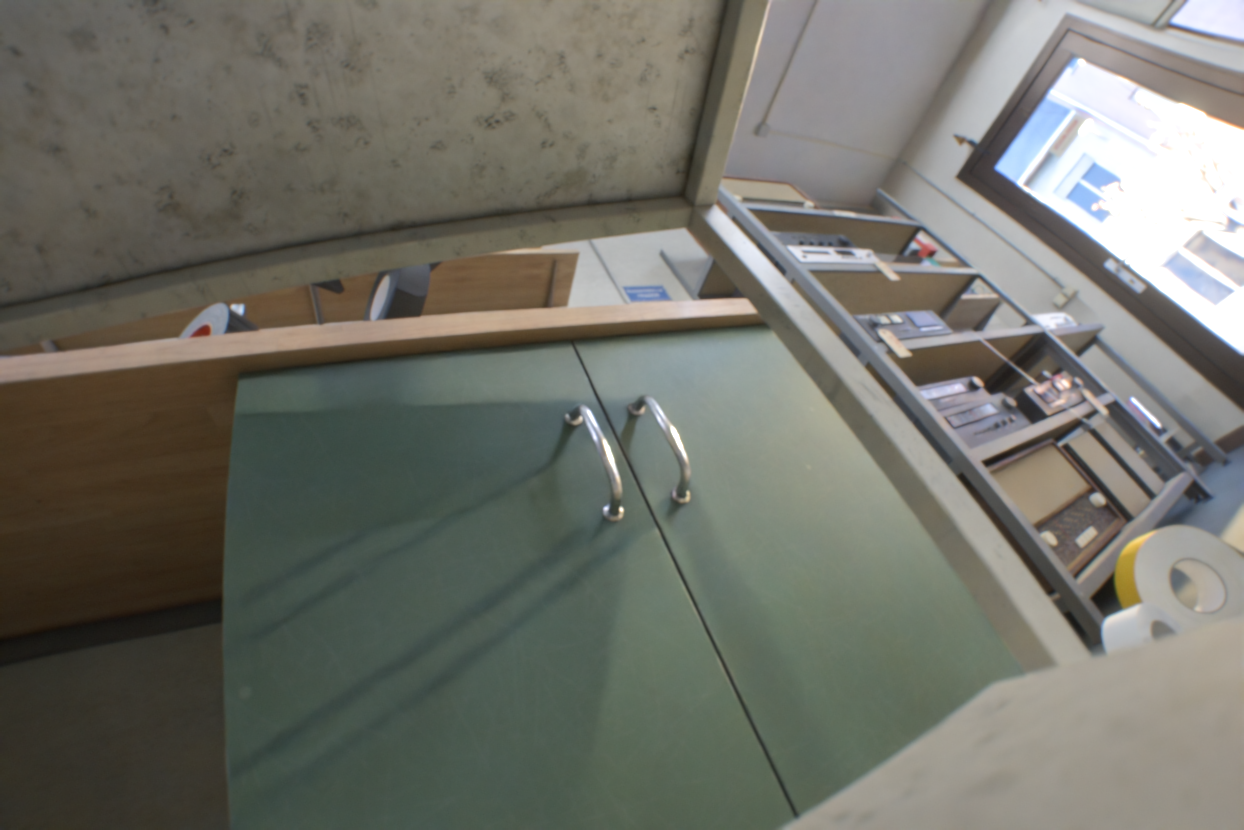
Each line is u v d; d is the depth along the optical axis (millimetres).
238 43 290
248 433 448
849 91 2704
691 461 572
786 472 598
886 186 3419
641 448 566
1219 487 1398
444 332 575
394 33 329
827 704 417
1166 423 2107
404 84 361
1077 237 2378
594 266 2002
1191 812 68
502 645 388
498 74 383
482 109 401
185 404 491
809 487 591
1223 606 531
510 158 446
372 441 481
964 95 2777
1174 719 92
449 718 342
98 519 559
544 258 1554
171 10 259
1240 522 946
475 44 358
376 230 448
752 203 1896
